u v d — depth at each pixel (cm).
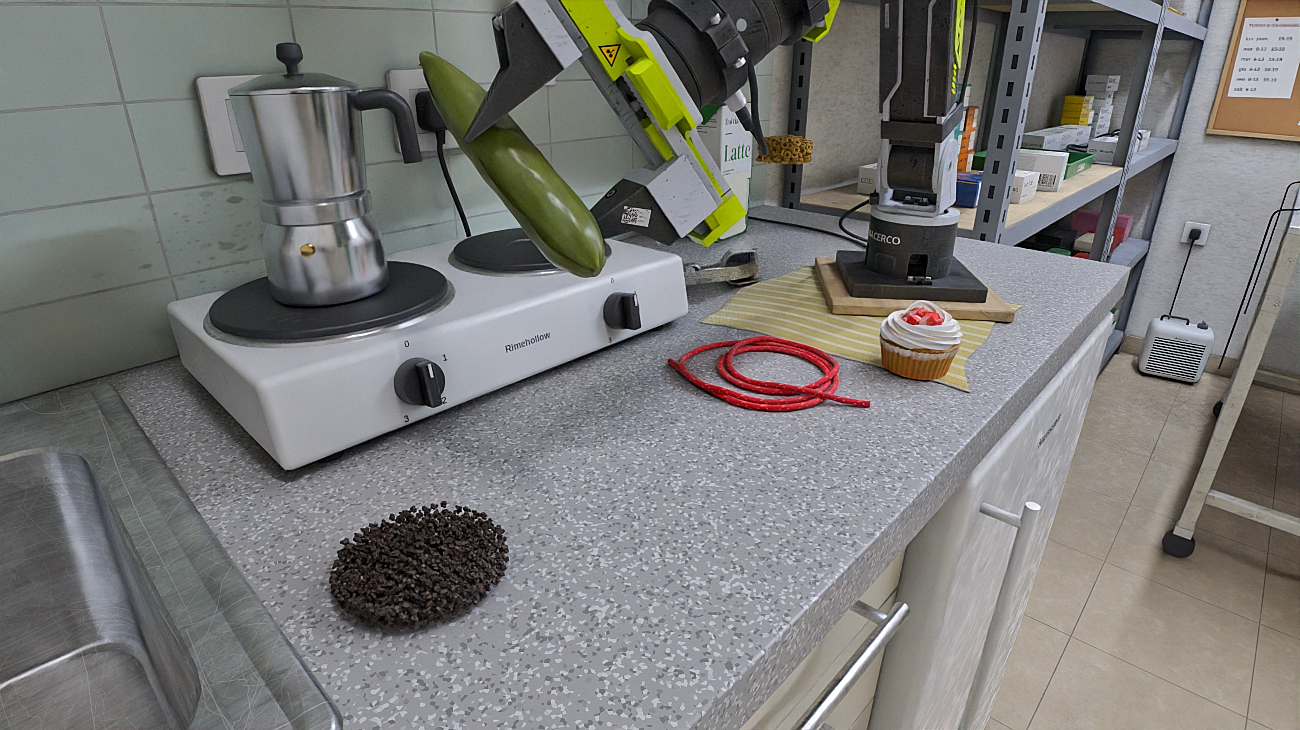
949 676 71.9
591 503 41.2
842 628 51.5
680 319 70.2
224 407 49.5
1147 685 132.2
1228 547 170.2
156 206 57.4
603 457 46.0
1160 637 143.5
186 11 54.8
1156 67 251.3
